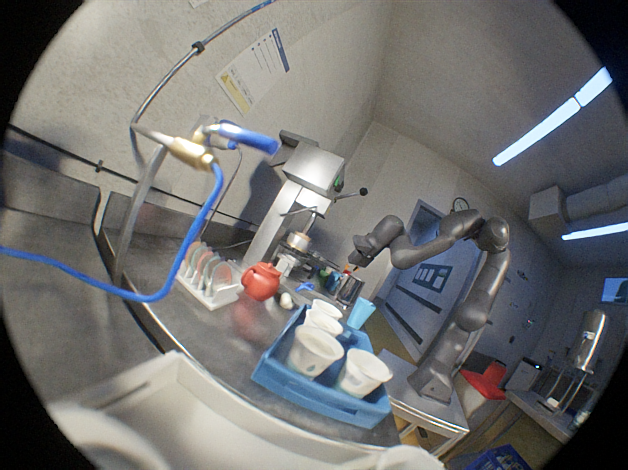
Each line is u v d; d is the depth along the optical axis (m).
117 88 0.141
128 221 0.169
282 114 0.725
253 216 0.987
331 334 0.280
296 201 0.628
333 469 0.075
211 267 0.320
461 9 0.418
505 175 1.789
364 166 2.596
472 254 2.498
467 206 2.325
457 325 0.515
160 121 0.291
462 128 1.726
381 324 3.855
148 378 0.070
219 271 0.321
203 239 0.584
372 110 2.255
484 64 0.787
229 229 0.713
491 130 1.410
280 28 0.375
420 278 4.062
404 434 0.482
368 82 1.456
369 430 0.149
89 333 0.067
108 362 0.064
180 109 0.322
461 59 0.917
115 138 0.202
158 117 0.279
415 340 2.749
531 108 0.742
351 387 0.189
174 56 0.206
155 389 0.078
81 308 0.076
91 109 0.111
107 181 0.227
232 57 0.341
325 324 0.322
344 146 1.950
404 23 0.883
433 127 2.056
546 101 0.521
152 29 0.109
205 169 0.162
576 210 0.702
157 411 0.062
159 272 0.266
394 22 0.922
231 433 0.086
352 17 0.576
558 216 0.984
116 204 0.234
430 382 0.427
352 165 2.618
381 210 2.490
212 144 0.402
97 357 0.057
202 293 0.294
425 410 0.327
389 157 2.573
